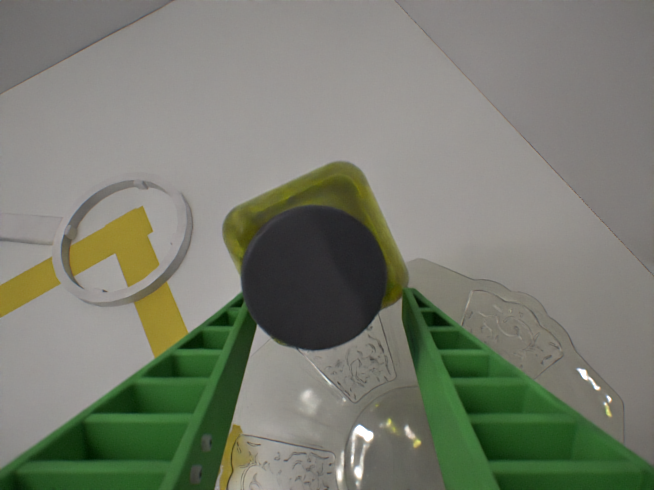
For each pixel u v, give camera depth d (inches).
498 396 4.85
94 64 24.30
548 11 13.76
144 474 3.65
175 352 5.42
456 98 19.71
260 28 23.24
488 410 4.89
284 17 23.24
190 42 23.71
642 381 14.58
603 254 16.24
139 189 20.74
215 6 24.40
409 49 21.13
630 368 14.77
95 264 19.64
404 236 17.76
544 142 17.36
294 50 22.30
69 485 3.67
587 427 4.15
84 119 22.93
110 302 18.35
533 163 17.99
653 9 10.77
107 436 4.26
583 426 4.19
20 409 17.76
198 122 21.62
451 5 18.22
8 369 18.48
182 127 21.67
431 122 19.47
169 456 4.31
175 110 22.14
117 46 24.53
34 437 17.24
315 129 20.34
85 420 4.24
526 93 16.80
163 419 4.25
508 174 17.99
